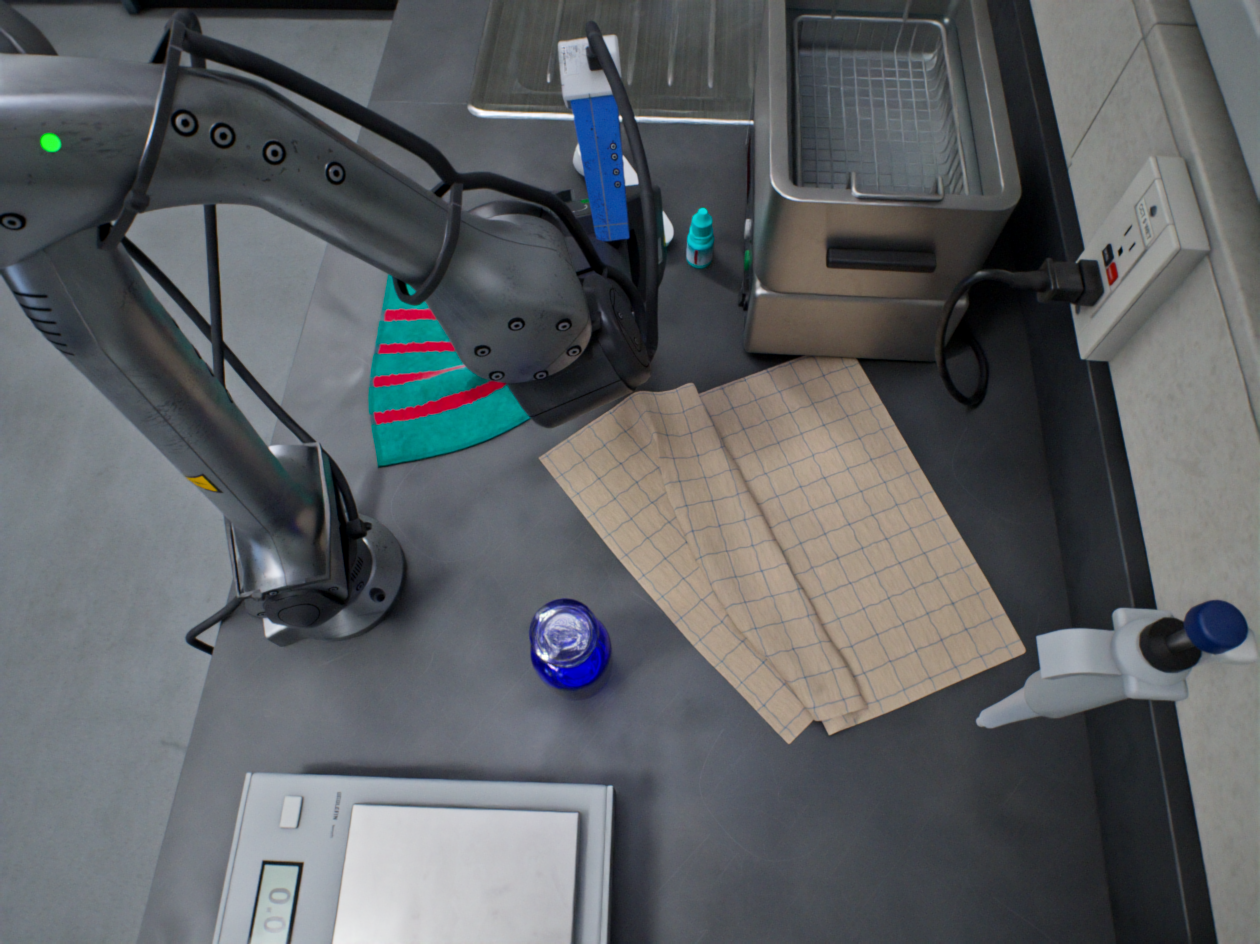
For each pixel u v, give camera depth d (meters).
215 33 2.281
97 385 0.360
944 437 0.714
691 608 0.653
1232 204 0.455
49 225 0.261
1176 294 0.482
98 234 0.287
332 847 0.531
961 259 0.605
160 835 1.415
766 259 0.631
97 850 1.405
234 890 0.521
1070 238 0.691
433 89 0.901
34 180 0.243
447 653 0.641
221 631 0.650
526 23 0.950
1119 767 0.561
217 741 0.615
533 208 0.402
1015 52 0.809
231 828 0.589
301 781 0.549
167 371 0.367
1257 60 0.202
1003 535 0.676
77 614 1.583
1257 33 0.203
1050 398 0.701
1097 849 0.576
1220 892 0.413
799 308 0.672
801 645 0.626
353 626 0.638
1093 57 0.595
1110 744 0.575
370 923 0.503
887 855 0.577
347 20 2.293
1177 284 0.479
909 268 0.597
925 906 0.563
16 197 0.245
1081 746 0.606
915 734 0.611
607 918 0.514
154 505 1.678
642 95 0.892
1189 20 0.520
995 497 0.690
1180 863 0.491
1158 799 0.514
